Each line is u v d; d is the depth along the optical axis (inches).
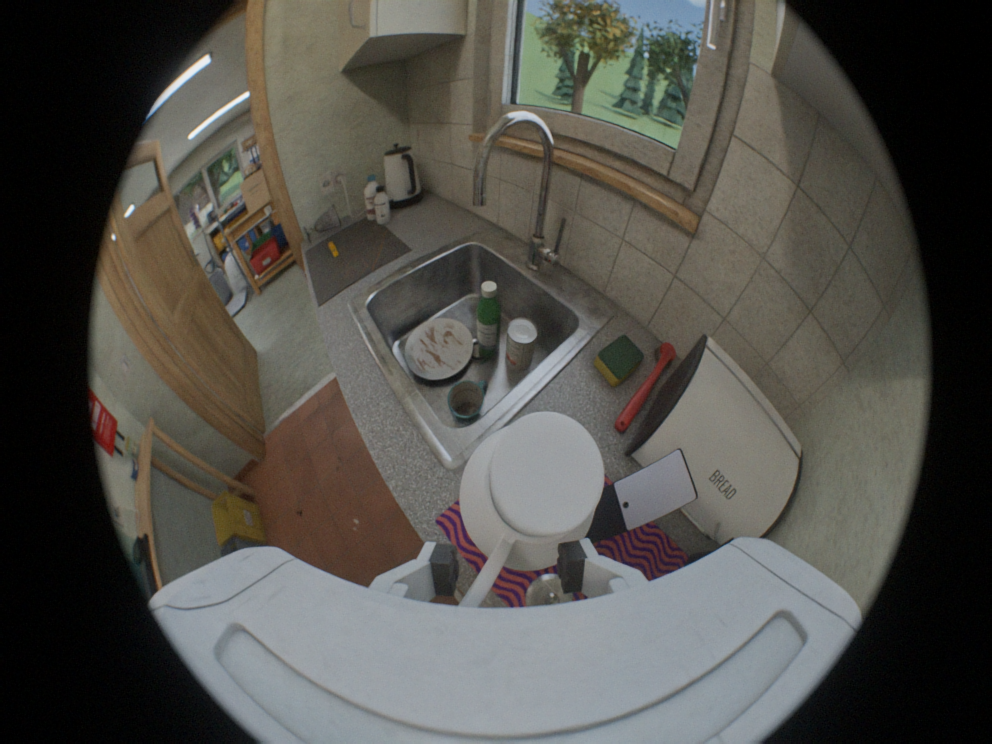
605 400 17.15
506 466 3.45
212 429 24.61
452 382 24.89
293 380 53.64
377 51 13.43
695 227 13.05
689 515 10.64
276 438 43.81
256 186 47.79
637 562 10.94
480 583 2.89
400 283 23.67
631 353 18.10
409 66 21.77
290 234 26.70
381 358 17.64
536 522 3.03
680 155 12.04
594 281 23.98
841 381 6.18
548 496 3.24
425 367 25.24
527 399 16.67
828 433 6.37
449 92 21.61
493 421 15.71
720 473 10.27
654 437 12.82
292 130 16.97
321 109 18.27
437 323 28.37
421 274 25.08
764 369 13.03
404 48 15.23
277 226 81.95
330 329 19.11
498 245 27.19
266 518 32.34
